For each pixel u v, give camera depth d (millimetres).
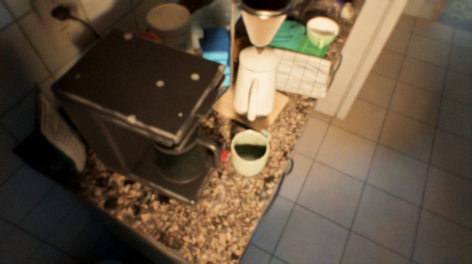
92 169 748
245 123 819
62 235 1009
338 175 1747
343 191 1692
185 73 524
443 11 2669
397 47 2387
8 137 686
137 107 480
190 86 508
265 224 1580
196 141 610
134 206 697
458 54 2353
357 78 1635
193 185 686
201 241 656
